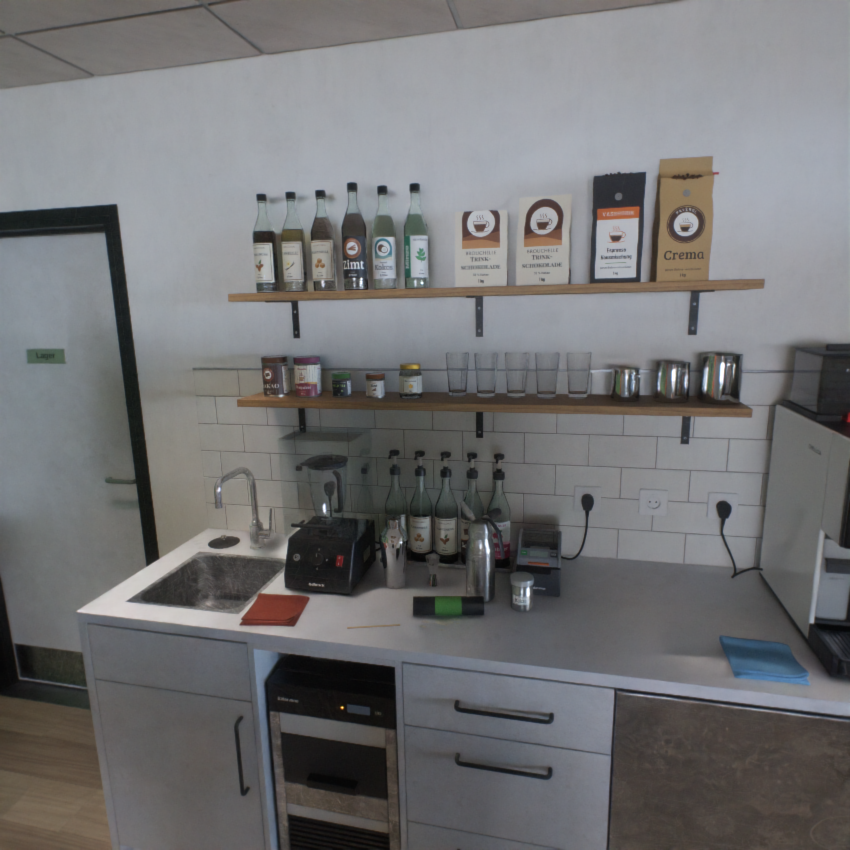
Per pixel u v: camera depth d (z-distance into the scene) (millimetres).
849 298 1643
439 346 1938
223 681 1601
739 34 1579
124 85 2007
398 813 1593
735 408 1566
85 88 2042
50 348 2425
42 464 2557
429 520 1914
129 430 2417
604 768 1390
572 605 1649
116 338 2343
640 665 1372
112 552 2565
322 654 1509
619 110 1680
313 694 1578
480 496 2010
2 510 2662
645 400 1719
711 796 1348
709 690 1294
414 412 2004
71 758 2350
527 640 1483
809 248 1641
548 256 1693
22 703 2688
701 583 1760
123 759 1747
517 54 1711
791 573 1530
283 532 2218
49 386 2465
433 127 1805
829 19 1528
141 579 1865
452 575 1847
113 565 2579
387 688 1566
